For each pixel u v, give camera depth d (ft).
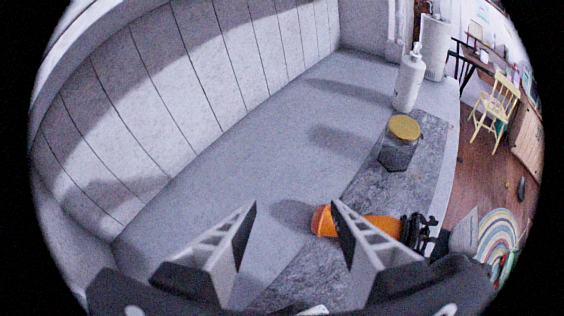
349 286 0.829
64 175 0.652
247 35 1.509
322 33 2.272
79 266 0.424
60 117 0.550
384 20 2.007
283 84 2.134
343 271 0.893
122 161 1.089
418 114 1.561
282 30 1.772
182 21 1.044
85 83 0.673
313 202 1.210
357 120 1.629
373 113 1.659
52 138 0.503
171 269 0.164
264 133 1.694
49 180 0.484
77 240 0.615
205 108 1.519
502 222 2.392
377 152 1.371
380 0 1.831
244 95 1.783
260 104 1.991
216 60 1.405
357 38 2.468
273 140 1.622
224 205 1.286
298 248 1.030
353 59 2.411
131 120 1.061
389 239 0.233
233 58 1.516
